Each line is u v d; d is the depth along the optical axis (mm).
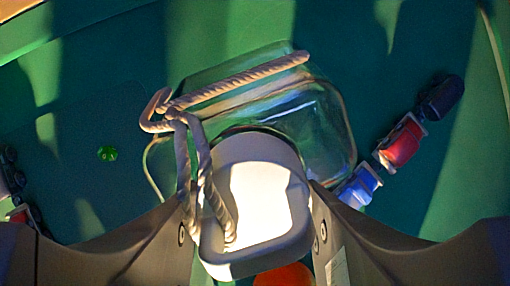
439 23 377
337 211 104
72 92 369
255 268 104
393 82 382
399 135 342
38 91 367
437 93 343
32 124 366
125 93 368
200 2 366
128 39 367
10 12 319
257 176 120
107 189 376
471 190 397
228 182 121
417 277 53
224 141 135
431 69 382
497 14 339
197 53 371
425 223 398
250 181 121
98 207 378
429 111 352
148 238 86
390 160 353
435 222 399
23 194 373
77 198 376
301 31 373
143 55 369
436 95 343
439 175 393
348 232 89
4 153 344
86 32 364
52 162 371
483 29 380
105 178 375
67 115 367
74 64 367
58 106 370
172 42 369
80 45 365
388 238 79
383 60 379
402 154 339
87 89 370
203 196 123
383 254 68
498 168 397
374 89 382
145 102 370
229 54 373
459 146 391
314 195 130
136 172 376
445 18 377
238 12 369
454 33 379
